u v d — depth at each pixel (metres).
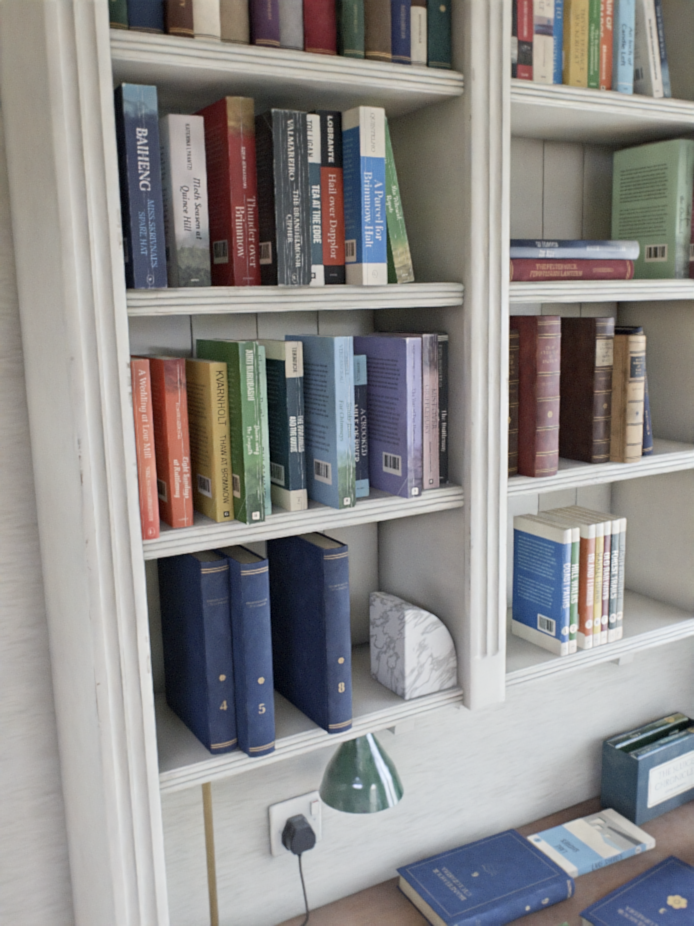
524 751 1.630
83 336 0.896
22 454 1.113
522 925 1.389
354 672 1.292
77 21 0.846
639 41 1.253
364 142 1.014
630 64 1.237
